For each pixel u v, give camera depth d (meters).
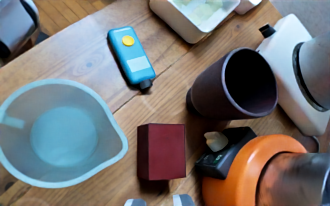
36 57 0.255
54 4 1.122
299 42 0.411
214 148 0.287
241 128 0.300
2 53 0.466
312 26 0.936
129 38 0.290
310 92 0.367
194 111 0.327
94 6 1.227
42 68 0.256
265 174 0.242
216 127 0.350
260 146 0.257
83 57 0.282
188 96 0.328
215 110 0.254
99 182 0.258
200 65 0.362
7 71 0.236
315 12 0.876
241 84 0.309
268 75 0.267
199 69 0.360
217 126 0.351
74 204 0.239
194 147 0.325
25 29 0.474
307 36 0.439
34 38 0.599
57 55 0.267
